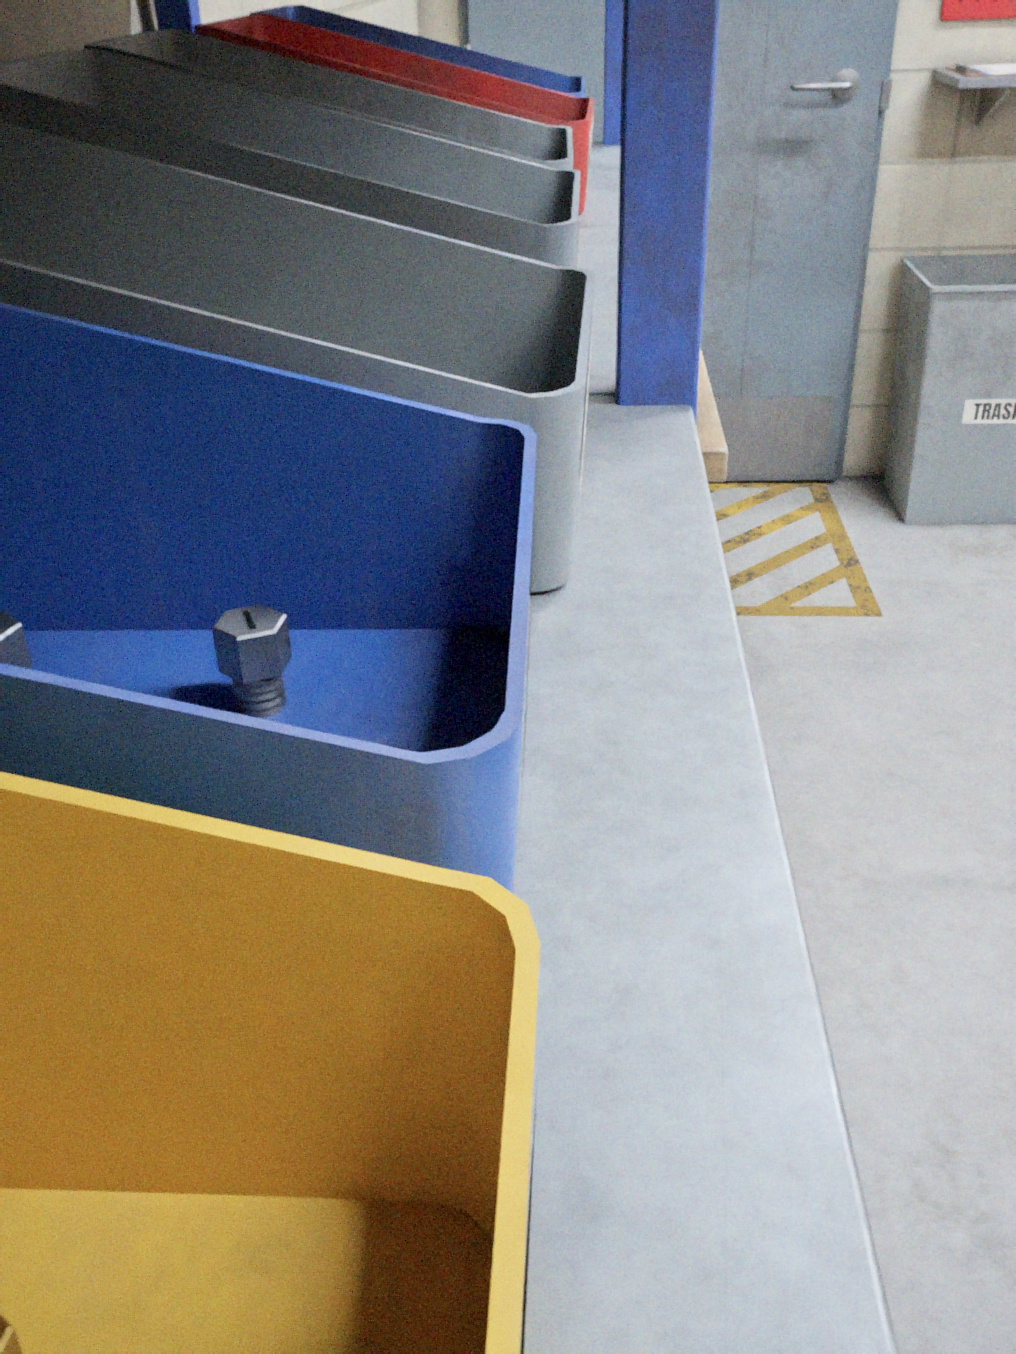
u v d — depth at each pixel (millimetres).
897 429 3278
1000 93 2871
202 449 331
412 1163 188
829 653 2653
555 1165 200
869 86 2979
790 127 3033
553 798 286
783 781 2254
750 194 3113
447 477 332
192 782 193
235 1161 190
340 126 680
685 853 268
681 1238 189
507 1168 126
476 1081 176
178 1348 172
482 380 498
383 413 325
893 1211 1493
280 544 342
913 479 3156
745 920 249
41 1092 186
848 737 2372
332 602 349
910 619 2775
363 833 197
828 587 2923
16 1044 182
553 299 482
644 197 488
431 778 190
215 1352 172
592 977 236
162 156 545
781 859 265
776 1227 190
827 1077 214
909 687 2524
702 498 439
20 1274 183
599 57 2984
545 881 261
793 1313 178
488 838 202
